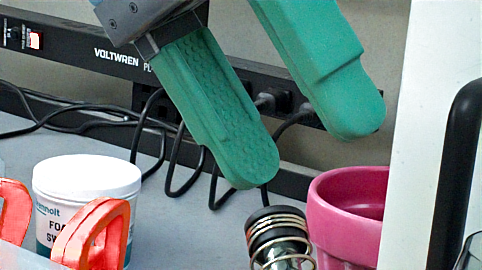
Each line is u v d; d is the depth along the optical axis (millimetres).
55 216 873
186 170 1200
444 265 496
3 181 834
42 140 1263
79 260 727
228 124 458
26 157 1196
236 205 1101
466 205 490
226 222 1051
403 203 555
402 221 557
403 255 561
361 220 732
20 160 1183
